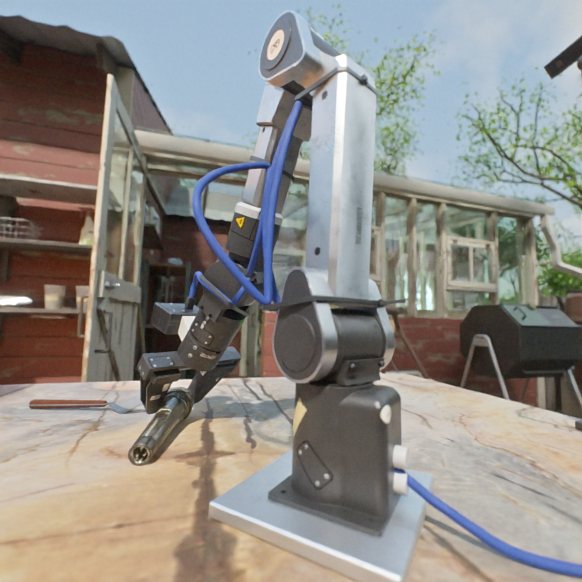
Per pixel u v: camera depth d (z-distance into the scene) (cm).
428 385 80.0
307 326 24.5
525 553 20.5
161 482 29.7
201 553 20.9
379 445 23.1
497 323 236.6
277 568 19.8
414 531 21.8
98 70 224.2
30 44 212.8
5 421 45.1
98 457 34.5
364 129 28.6
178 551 21.0
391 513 23.4
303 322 24.9
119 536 22.2
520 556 20.4
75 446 37.2
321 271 26.8
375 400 23.8
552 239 321.1
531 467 34.9
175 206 522.8
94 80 223.0
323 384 25.4
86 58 222.5
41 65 213.9
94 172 218.4
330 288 26.1
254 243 37.3
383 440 23.1
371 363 26.9
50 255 207.0
